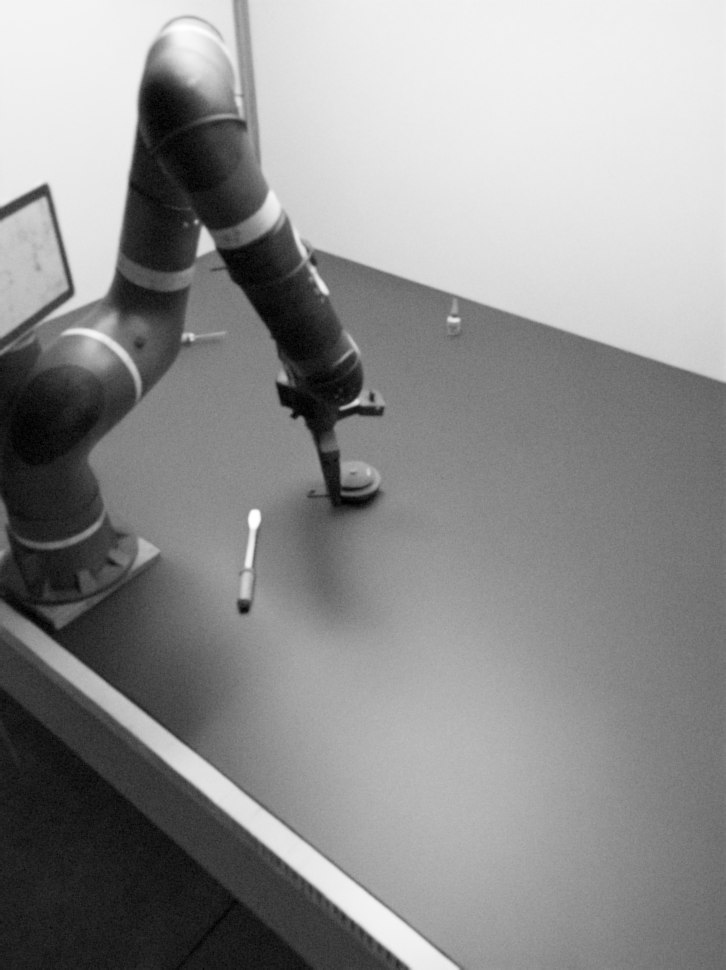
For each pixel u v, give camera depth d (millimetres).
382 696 1156
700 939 910
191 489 1515
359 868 970
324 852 985
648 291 1791
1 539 1415
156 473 1553
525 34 1695
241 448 1613
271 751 1090
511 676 1181
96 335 1135
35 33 1751
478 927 919
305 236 2356
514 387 1775
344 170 2154
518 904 938
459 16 1765
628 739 1101
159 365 1214
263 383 1797
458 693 1159
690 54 1527
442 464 1567
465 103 1850
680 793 1041
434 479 1532
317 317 1058
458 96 1852
